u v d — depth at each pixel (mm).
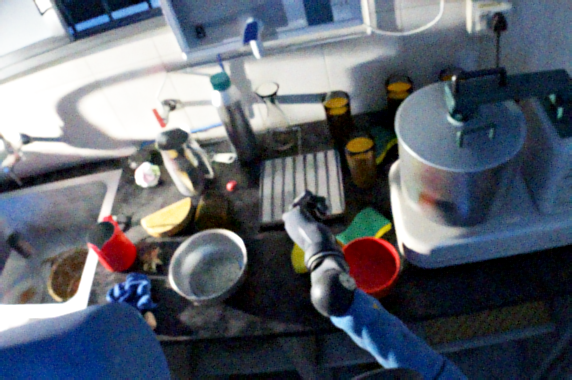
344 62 1147
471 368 1483
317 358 1259
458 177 725
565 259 858
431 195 791
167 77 1159
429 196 797
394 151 1155
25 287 1389
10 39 1111
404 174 839
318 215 852
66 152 1366
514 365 1446
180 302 1003
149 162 1333
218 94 1090
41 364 252
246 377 1648
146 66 1143
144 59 1127
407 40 1096
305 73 1172
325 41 1091
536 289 836
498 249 857
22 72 1171
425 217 851
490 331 1186
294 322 916
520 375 1416
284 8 817
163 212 1150
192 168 1139
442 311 860
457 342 1194
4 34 1096
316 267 740
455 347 1190
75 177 1376
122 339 285
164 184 1261
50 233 1522
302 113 1273
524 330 1163
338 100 1155
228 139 1206
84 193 1375
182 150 1099
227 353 1325
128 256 1082
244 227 1102
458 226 822
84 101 1219
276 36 862
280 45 1108
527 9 1011
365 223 1001
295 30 853
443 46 1106
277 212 1081
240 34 857
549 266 859
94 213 1442
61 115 1253
